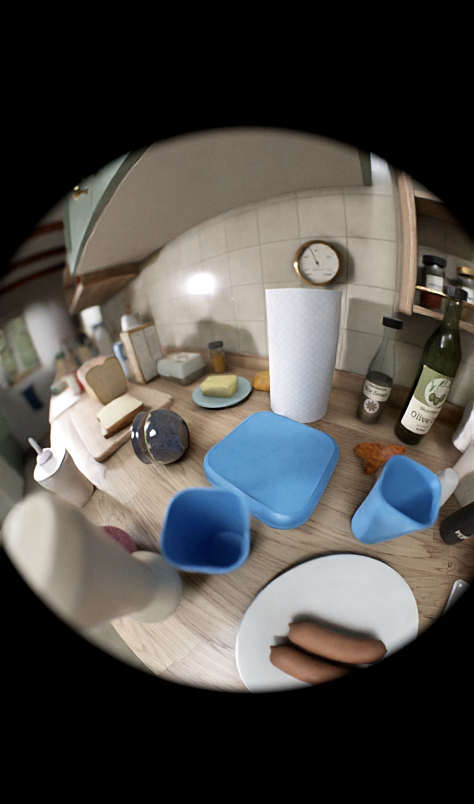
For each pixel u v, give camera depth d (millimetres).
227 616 102
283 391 306
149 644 62
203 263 412
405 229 128
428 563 95
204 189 171
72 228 190
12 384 1187
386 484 149
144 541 167
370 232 183
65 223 185
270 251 311
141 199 147
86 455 290
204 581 134
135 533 174
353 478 221
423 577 85
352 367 368
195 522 147
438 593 58
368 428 296
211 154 81
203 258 402
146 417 233
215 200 220
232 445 266
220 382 399
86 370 355
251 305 424
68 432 362
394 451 232
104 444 291
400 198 98
